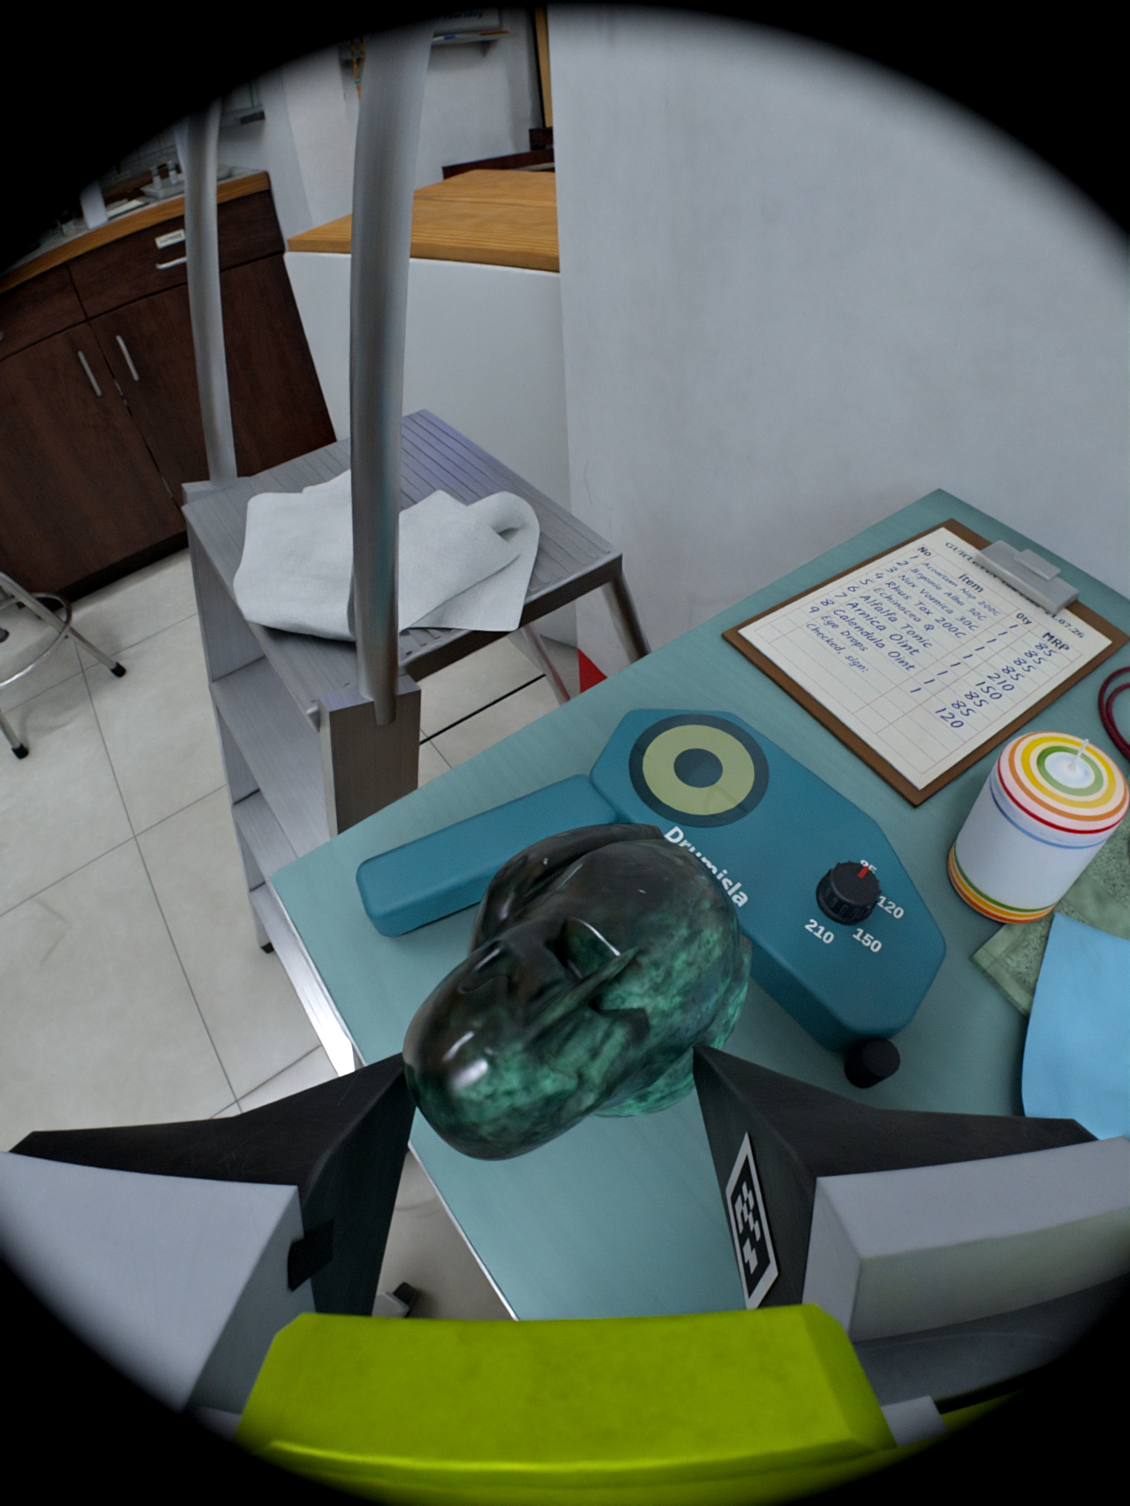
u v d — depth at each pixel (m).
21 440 1.337
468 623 0.436
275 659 0.425
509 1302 0.224
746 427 0.666
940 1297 0.053
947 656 0.403
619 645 1.130
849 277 0.490
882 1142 0.072
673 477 0.799
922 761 0.356
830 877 0.266
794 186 0.479
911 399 0.507
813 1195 0.064
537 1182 0.249
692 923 0.133
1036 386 0.423
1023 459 0.460
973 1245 0.052
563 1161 0.253
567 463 1.167
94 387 1.346
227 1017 1.051
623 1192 0.246
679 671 0.408
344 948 0.308
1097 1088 0.252
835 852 0.290
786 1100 0.089
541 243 0.963
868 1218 0.057
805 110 0.430
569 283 0.758
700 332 0.645
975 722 0.371
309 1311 0.061
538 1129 0.091
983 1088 0.261
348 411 1.328
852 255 0.477
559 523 0.503
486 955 0.102
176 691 1.496
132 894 1.187
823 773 0.359
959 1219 0.055
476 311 1.023
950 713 0.376
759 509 0.712
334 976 0.300
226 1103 0.970
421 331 1.100
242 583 0.435
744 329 0.601
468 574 0.461
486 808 0.352
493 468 0.554
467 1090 0.086
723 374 0.652
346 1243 0.074
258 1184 0.061
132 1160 0.066
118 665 1.518
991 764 0.359
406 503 0.527
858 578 0.449
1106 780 0.250
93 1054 1.011
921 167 0.395
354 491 0.313
